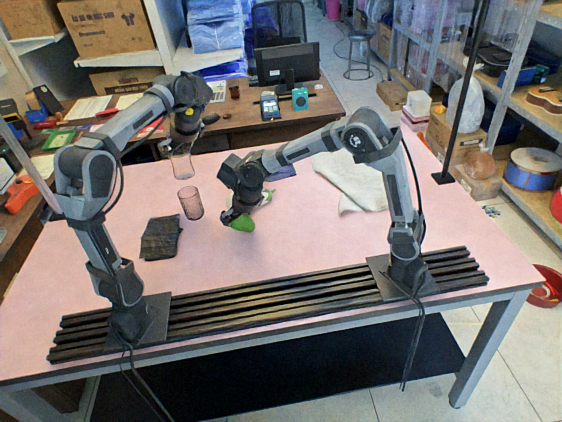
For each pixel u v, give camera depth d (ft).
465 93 3.360
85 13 6.849
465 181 7.601
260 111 6.250
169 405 4.251
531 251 6.504
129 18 6.982
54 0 7.125
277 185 4.217
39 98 6.735
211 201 4.092
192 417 4.128
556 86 7.079
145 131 5.975
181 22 9.478
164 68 7.924
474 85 7.179
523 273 2.985
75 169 2.023
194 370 4.548
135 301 2.543
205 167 4.651
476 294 2.902
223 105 6.577
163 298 2.958
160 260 3.454
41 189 3.853
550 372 4.906
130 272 2.428
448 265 3.001
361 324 2.999
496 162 7.982
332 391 4.210
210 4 7.978
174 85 2.555
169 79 2.568
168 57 7.371
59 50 8.643
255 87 7.104
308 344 4.680
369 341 4.640
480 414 4.590
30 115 6.567
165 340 2.677
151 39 7.269
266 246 3.474
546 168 6.917
